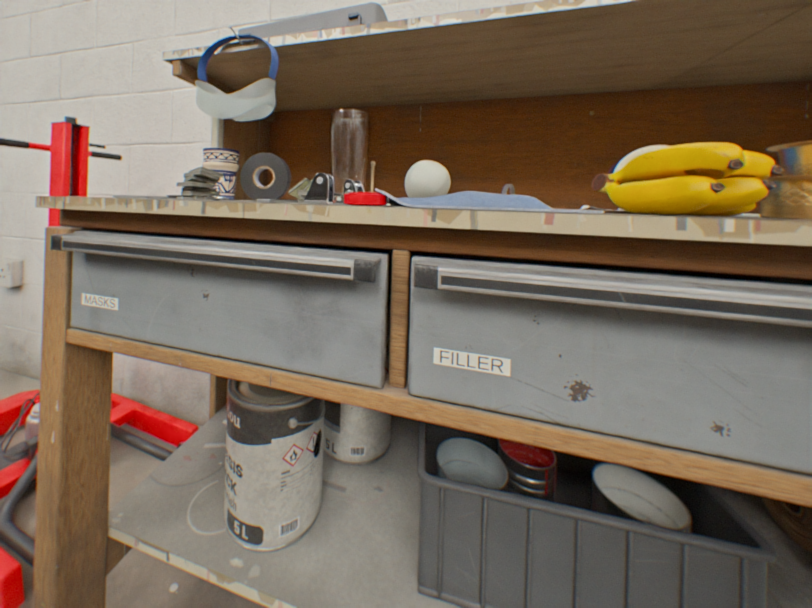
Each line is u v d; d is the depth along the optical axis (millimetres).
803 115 677
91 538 515
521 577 432
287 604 447
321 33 571
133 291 437
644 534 394
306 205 347
